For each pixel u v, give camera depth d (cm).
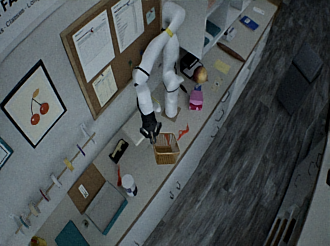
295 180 184.8
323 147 153.2
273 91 282.4
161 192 146.4
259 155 240.0
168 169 141.0
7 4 51.1
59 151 111.9
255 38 198.5
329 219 114.7
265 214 208.0
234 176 230.5
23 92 74.2
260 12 219.5
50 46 77.9
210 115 158.5
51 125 96.5
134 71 102.9
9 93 68.8
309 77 208.5
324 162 135.2
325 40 344.7
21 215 92.2
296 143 243.8
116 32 105.7
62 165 119.3
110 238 121.3
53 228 123.0
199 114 159.2
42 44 73.9
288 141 245.9
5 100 67.6
